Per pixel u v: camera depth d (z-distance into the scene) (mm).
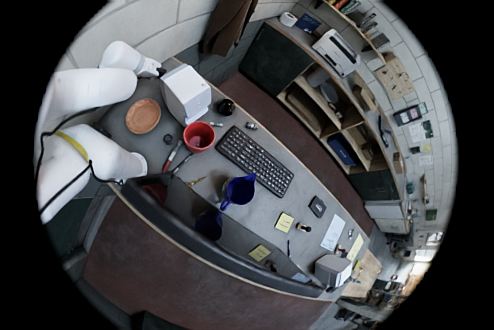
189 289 1199
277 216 671
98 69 141
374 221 2470
